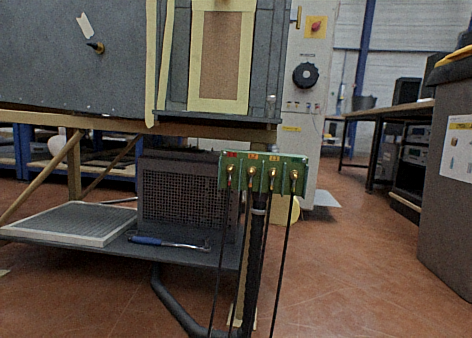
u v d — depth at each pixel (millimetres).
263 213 585
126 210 1143
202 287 899
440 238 1071
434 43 5654
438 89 1124
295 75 1420
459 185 980
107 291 843
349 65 5947
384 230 1556
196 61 666
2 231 876
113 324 714
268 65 643
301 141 1510
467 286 935
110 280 899
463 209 957
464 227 950
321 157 5341
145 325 717
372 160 2421
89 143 2956
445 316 853
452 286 1001
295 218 817
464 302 936
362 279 1019
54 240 856
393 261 1184
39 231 869
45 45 695
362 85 5767
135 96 636
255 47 640
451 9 5518
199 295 857
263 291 902
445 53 2009
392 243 1379
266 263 1088
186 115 580
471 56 928
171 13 636
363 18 5757
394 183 2012
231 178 560
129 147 1147
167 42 629
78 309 759
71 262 989
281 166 551
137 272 956
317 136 1493
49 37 687
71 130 1159
